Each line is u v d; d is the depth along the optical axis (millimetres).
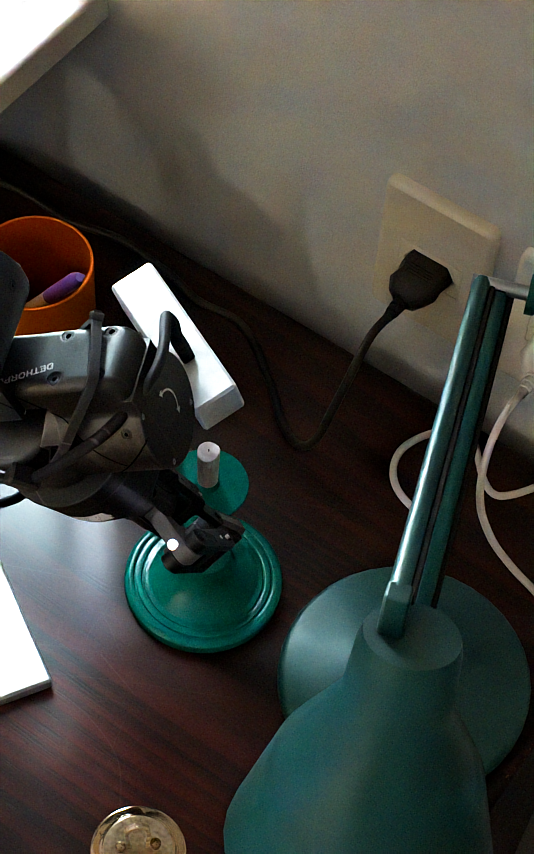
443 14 1067
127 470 918
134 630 1189
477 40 1065
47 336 909
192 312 1335
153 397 901
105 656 1177
